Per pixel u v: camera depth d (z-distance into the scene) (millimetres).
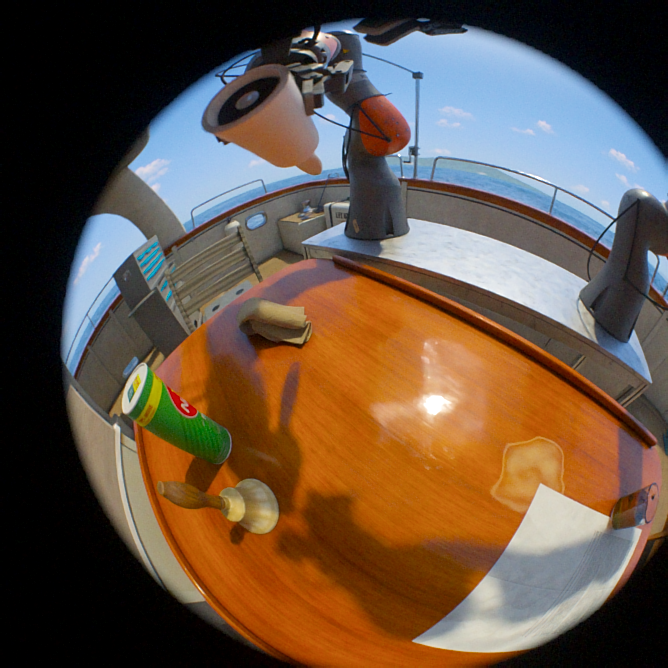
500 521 174
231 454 219
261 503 168
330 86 52
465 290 462
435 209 1536
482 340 366
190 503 76
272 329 349
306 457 234
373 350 350
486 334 377
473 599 98
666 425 607
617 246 264
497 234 1351
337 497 203
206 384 292
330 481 216
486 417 271
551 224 998
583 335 345
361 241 594
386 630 68
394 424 268
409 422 270
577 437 231
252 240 2001
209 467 197
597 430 230
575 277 540
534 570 108
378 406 285
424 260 505
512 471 216
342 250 561
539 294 432
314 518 182
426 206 1564
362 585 124
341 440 252
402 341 363
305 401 287
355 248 558
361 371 323
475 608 85
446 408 283
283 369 322
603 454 198
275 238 2260
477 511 187
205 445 175
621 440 202
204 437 175
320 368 325
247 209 1693
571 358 1008
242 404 275
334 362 334
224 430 230
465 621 69
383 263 530
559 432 243
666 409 636
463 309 390
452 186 1277
